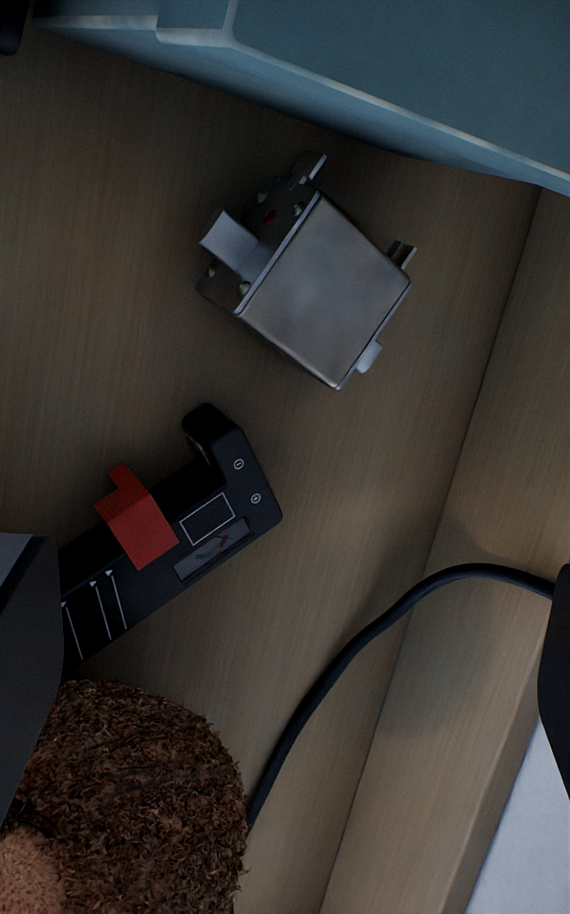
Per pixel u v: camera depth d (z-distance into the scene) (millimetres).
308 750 400
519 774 370
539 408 334
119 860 213
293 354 270
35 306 253
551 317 329
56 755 226
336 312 272
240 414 305
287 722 384
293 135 273
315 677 382
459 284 333
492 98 159
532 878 364
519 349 342
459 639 370
